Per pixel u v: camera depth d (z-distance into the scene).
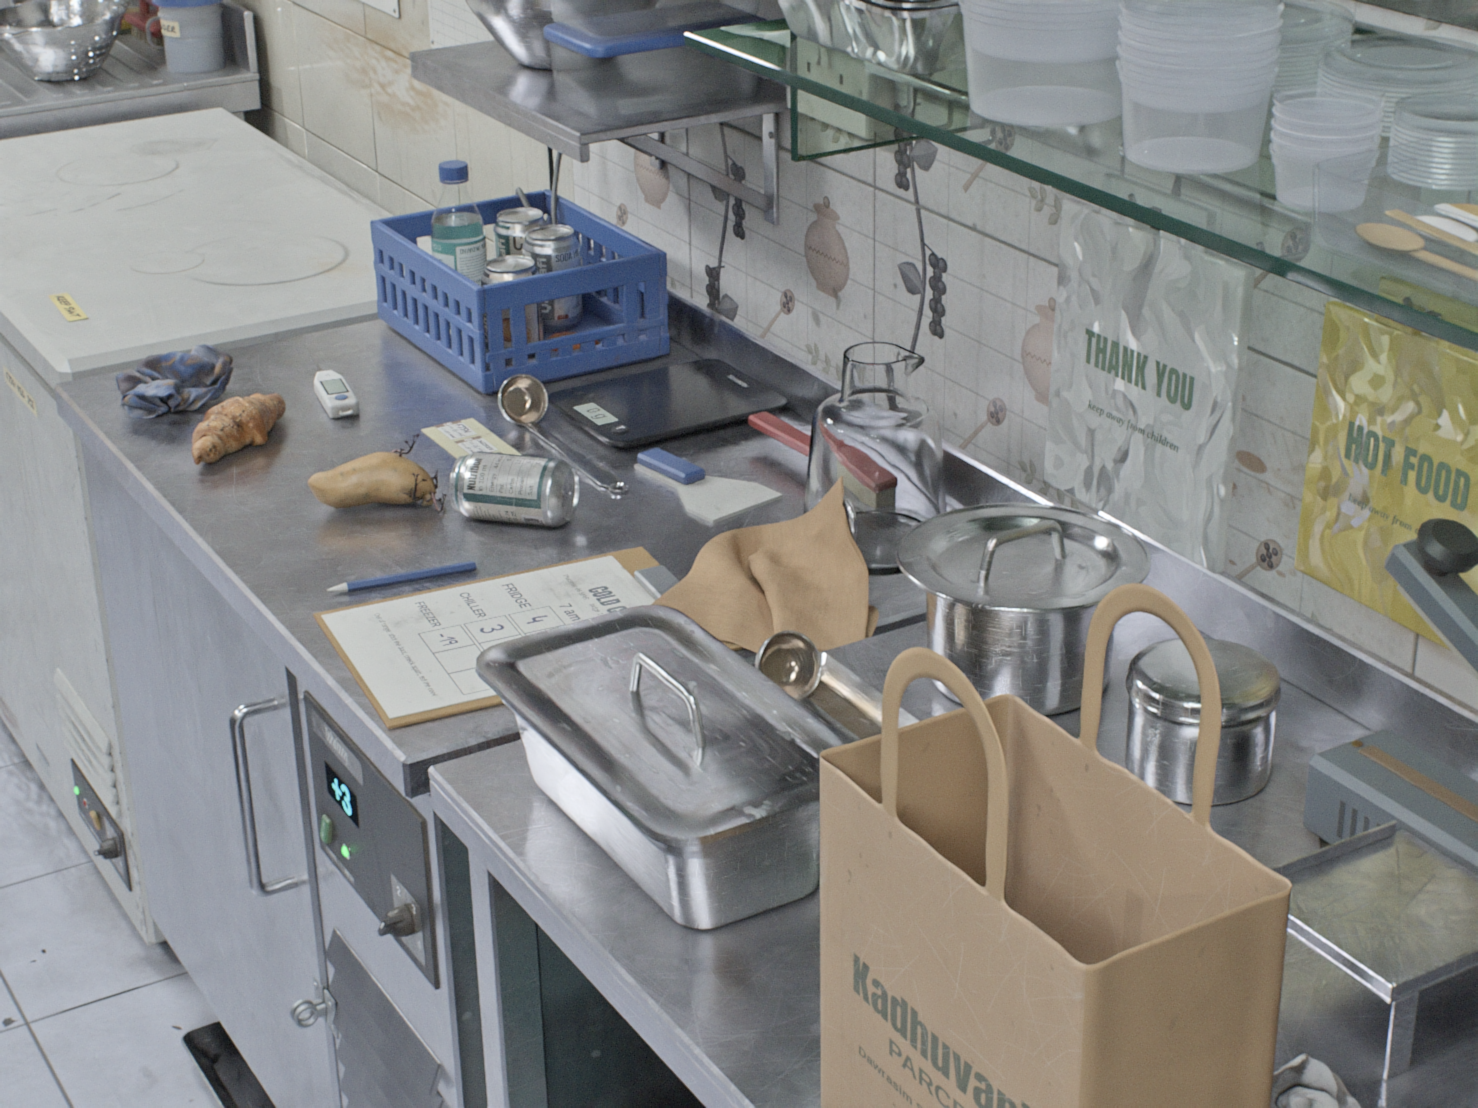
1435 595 1.583
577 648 1.814
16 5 3.912
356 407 2.569
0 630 3.489
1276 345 1.917
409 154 3.443
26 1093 2.876
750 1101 1.469
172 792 2.719
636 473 2.418
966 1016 1.259
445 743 1.921
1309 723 1.888
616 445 2.452
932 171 2.287
